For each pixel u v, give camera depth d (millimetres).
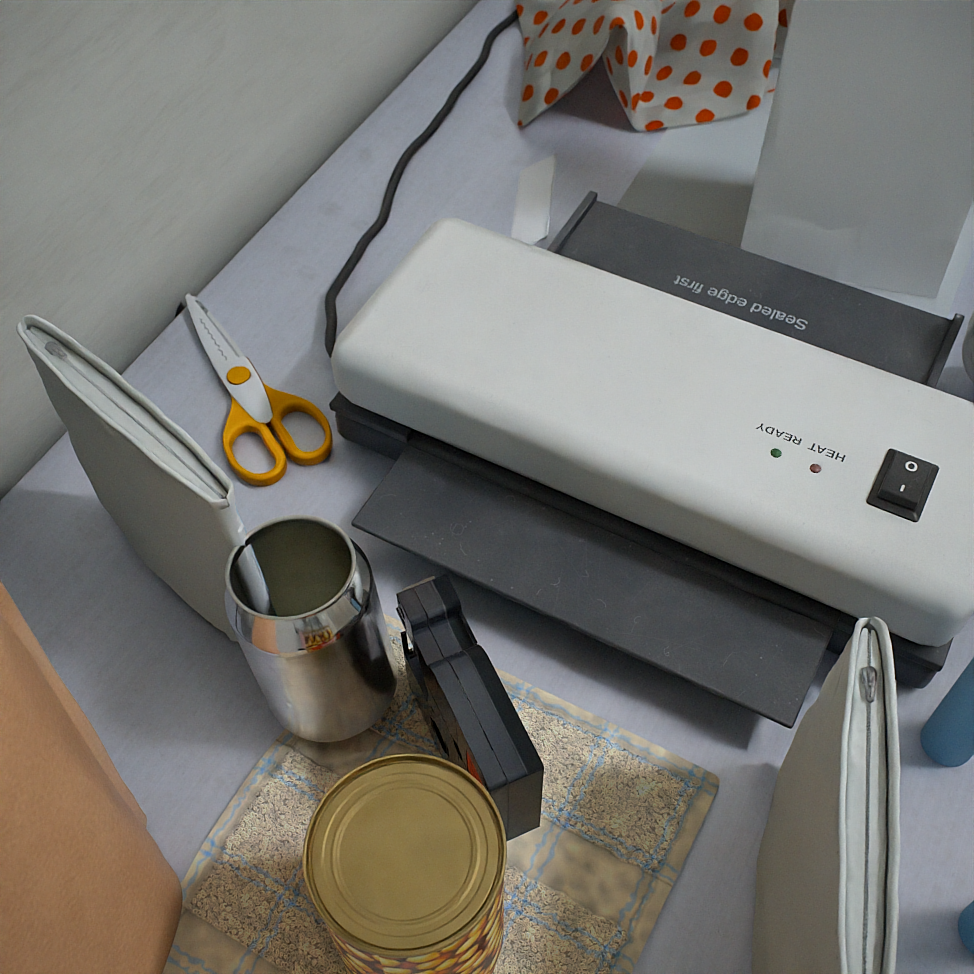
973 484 551
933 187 683
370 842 429
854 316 692
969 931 499
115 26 609
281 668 498
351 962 446
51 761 423
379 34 848
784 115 672
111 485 561
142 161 669
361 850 427
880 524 539
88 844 443
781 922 447
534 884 524
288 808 547
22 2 549
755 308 698
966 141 657
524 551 599
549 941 509
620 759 558
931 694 579
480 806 435
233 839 539
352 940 406
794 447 566
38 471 675
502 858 422
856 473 556
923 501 543
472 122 859
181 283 750
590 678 588
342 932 410
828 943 386
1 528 651
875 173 686
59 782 426
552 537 604
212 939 513
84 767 448
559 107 867
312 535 532
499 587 587
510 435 588
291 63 763
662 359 602
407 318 624
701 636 568
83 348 522
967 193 680
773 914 459
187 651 603
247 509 655
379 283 760
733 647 564
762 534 546
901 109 653
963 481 552
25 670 421
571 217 741
